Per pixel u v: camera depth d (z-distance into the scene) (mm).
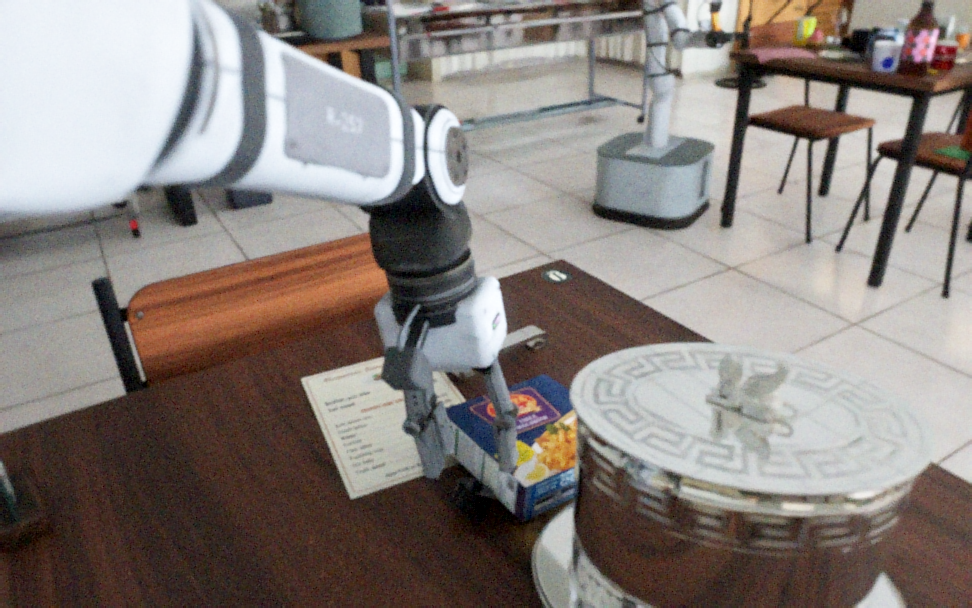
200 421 724
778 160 3883
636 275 2655
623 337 848
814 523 372
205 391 772
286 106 289
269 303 929
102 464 667
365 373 792
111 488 637
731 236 2958
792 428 401
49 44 183
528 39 3955
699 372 455
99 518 604
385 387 766
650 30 2882
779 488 359
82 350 2281
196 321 887
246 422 720
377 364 807
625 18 4246
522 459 588
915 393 1943
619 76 6176
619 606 453
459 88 5894
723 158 3942
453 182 443
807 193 2804
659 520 401
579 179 3679
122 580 544
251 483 639
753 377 413
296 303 948
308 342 859
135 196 3071
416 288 471
